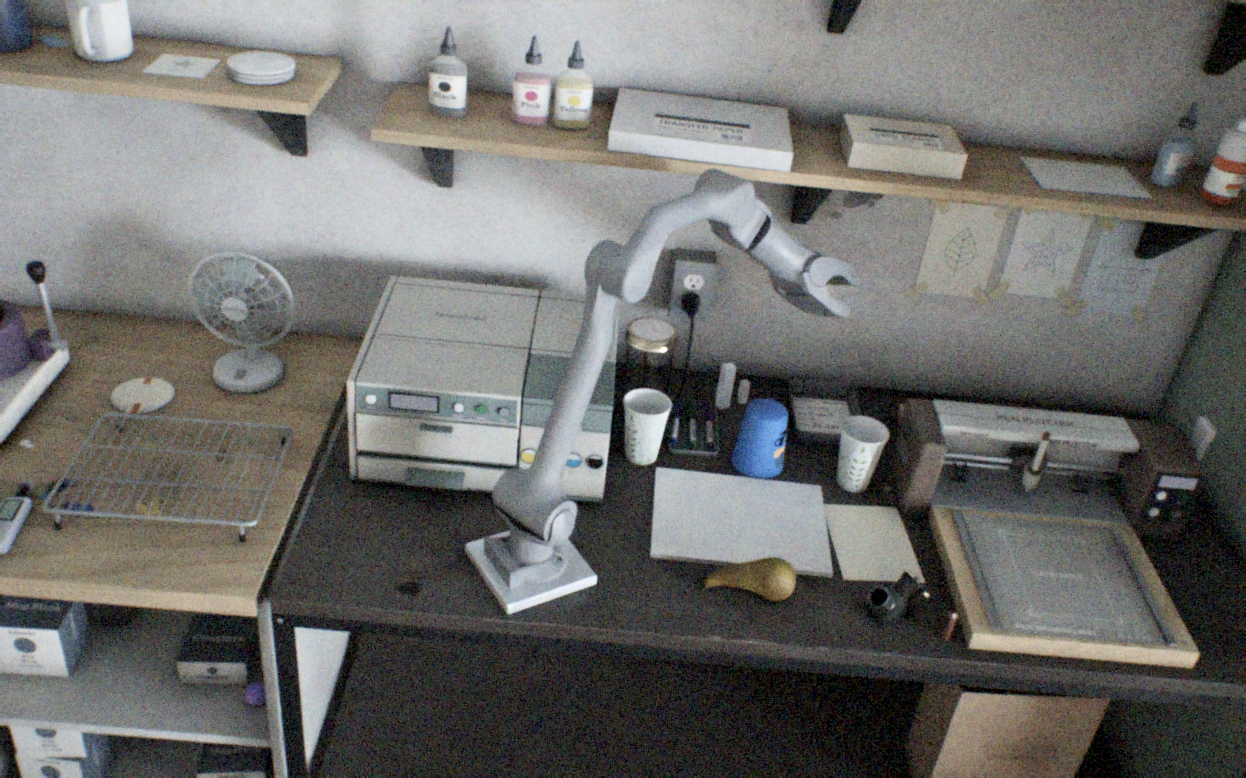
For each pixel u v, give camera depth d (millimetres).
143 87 1665
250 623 1944
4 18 1692
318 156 1953
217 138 1939
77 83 1664
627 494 1832
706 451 1946
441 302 1905
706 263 1996
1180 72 1845
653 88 1877
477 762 2046
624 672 2259
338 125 1922
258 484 1761
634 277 1479
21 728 1941
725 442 1980
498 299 1933
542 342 1831
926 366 2158
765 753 2128
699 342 2139
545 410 1704
